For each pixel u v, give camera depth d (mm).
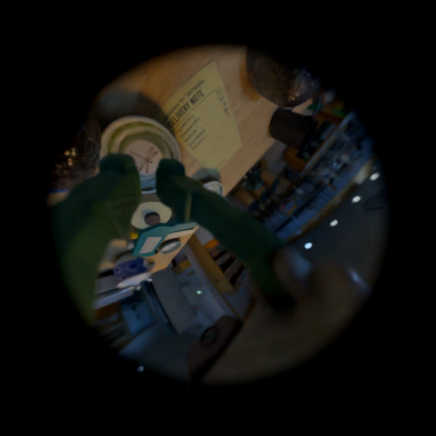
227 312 1176
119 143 54
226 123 110
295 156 1724
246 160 215
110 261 161
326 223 2183
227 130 122
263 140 184
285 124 121
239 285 1495
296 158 1708
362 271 510
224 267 2011
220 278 1418
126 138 56
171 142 83
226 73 51
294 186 3186
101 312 1146
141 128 57
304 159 1603
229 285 1302
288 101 53
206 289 1381
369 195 991
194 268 1552
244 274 1816
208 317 1299
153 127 61
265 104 104
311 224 2765
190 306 1560
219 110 89
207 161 154
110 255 150
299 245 2735
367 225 781
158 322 2252
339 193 1980
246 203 2015
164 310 1205
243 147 173
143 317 3169
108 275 166
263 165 1698
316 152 1388
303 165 1691
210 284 1466
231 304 1351
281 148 1746
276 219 4372
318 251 1671
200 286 1463
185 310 1430
